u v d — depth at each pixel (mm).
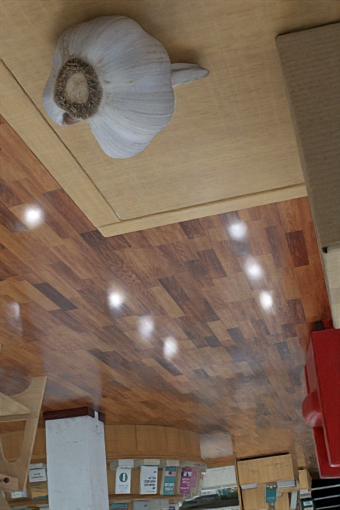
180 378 3979
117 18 240
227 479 7766
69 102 251
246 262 2491
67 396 4169
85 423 4439
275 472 7646
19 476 3475
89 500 4222
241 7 261
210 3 258
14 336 3034
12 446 5055
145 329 3092
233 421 5461
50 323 2912
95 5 254
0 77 287
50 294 2610
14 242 2178
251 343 3449
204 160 365
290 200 2080
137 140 257
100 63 239
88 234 2174
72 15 258
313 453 8142
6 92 297
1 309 2713
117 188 384
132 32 241
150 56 240
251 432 6080
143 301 2763
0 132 1626
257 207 2105
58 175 365
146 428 5219
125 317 2921
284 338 3425
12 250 2230
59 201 1964
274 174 385
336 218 235
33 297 2623
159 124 250
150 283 2594
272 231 2270
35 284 2508
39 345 3182
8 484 3331
